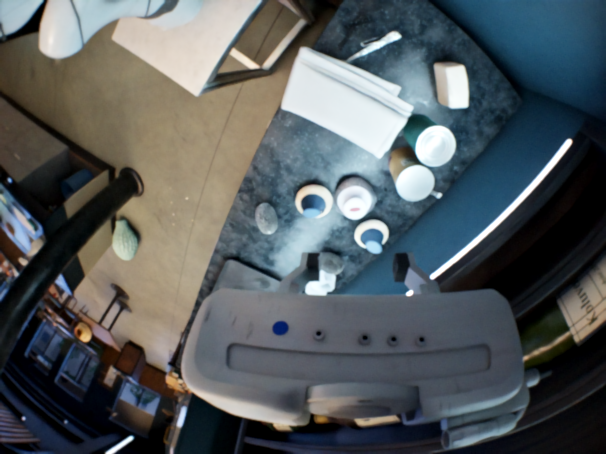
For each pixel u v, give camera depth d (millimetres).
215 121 1381
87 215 1225
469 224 431
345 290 787
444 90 367
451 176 515
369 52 383
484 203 411
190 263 2291
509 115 393
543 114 303
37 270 800
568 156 157
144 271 2558
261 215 575
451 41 333
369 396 80
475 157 474
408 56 374
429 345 105
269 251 741
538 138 311
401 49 368
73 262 1439
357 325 121
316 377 103
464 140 456
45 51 156
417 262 535
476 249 257
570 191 173
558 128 264
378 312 126
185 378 95
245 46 1085
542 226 210
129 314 3646
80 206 1331
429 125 373
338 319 125
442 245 482
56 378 3817
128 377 4404
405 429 293
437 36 335
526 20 166
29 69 965
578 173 157
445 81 350
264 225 579
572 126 231
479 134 439
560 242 214
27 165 1021
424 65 378
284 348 115
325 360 110
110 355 5640
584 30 75
